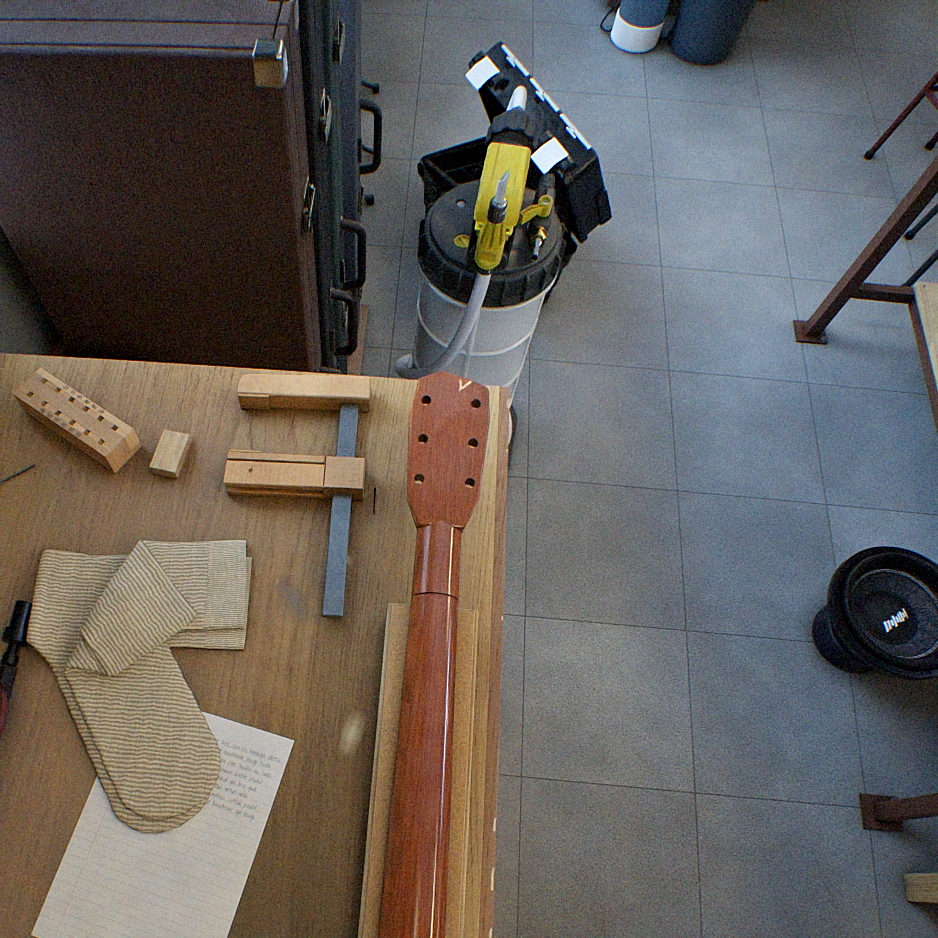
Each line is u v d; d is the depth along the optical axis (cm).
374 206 206.2
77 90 65.8
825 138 215.1
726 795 148.6
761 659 158.5
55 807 60.6
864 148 213.6
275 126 67.7
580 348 187.9
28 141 71.2
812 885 142.3
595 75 225.5
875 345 187.7
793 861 144.0
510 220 108.9
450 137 215.9
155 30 63.1
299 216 79.6
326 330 116.3
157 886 58.3
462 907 53.2
